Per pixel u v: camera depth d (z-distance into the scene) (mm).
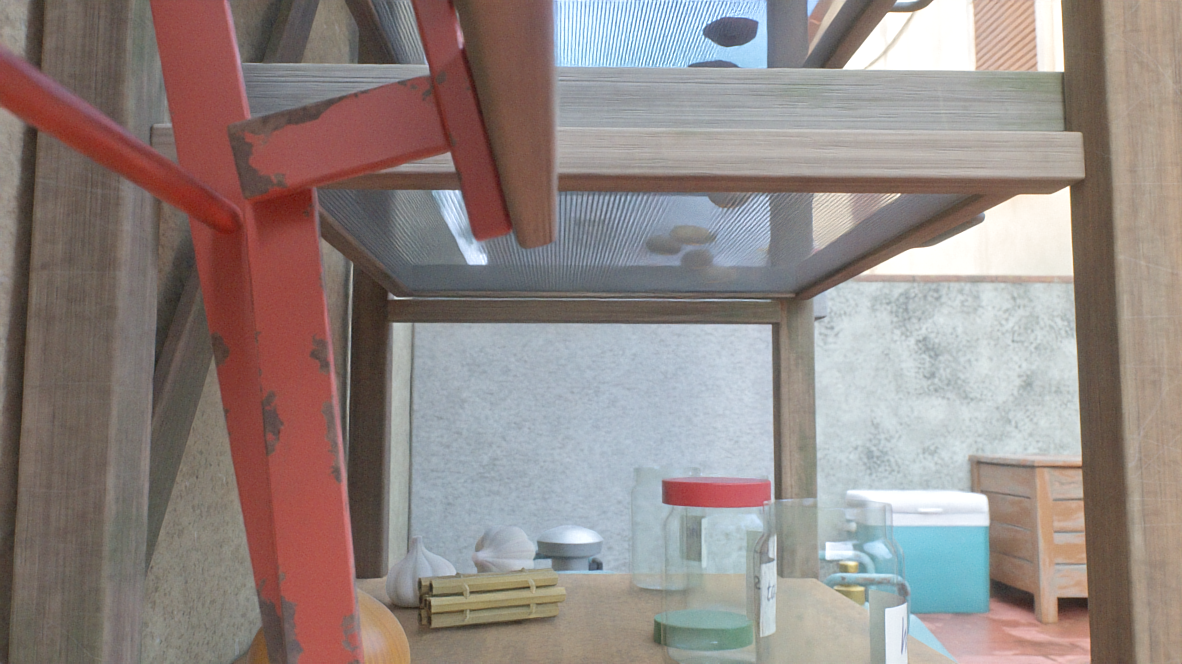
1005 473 3019
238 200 313
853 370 3329
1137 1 386
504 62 142
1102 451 386
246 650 654
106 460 361
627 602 799
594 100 416
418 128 290
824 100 418
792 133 397
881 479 3296
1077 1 406
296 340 299
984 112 419
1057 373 3343
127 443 373
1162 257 377
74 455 361
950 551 2927
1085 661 2323
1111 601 379
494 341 1380
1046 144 398
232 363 308
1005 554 3036
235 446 306
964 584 2920
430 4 294
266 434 296
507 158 193
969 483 3301
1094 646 391
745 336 1388
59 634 355
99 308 366
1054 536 2802
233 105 316
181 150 314
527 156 193
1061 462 2801
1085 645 2493
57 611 356
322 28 851
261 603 301
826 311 1385
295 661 290
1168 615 364
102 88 374
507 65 143
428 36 293
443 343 1378
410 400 1378
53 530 358
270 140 289
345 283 953
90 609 356
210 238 312
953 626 2727
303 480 295
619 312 938
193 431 558
